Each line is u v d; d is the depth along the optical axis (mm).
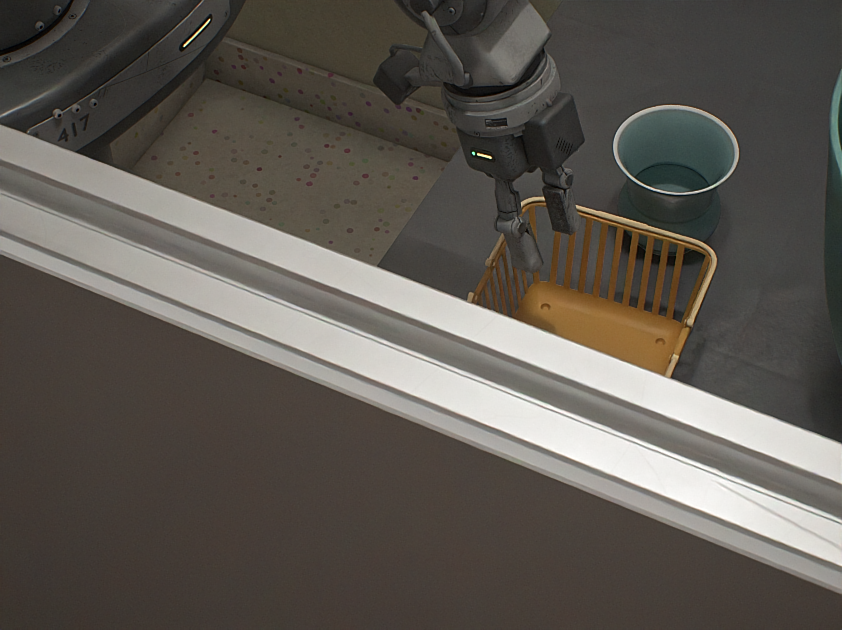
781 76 1465
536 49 1089
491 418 525
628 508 506
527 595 564
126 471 631
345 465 560
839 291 1134
